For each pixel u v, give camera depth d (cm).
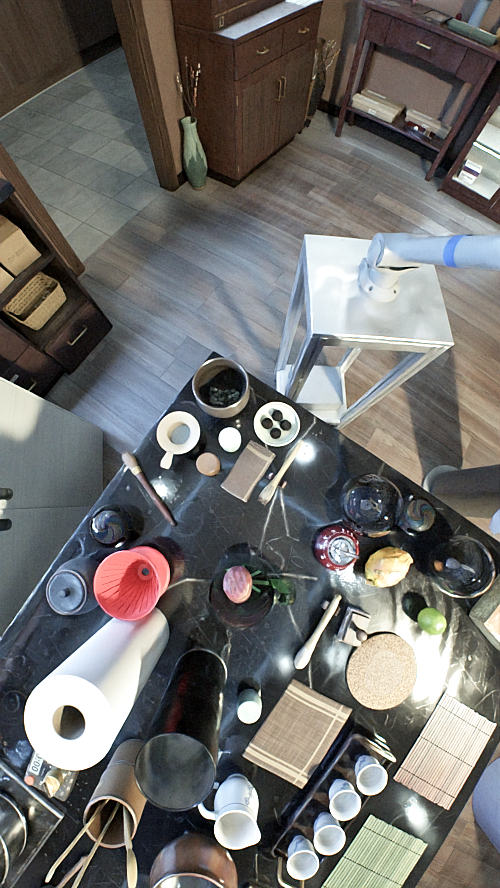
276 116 159.0
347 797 40.3
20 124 200.0
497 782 101.0
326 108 207.8
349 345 62.8
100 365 148.2
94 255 165.6
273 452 55.7
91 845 38.0
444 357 157.3
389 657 47.1
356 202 184.0
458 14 116.2
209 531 52.0
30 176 183.1
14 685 43.8
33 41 179.2
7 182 70.4
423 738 44.1
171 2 99.5
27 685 44.0
